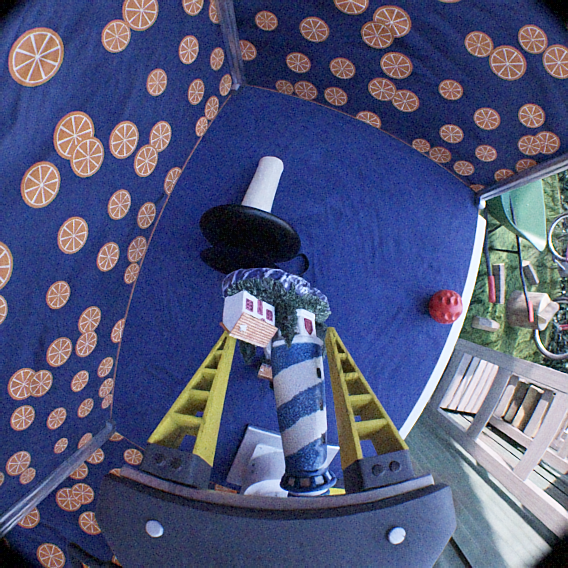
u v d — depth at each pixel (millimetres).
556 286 1163
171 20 114
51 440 152
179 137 281
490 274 754
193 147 332
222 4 136
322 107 335
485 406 619
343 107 322
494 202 768
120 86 132
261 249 259
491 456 433
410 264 335
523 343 1250
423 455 621
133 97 158
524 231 823
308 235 335
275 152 335
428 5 73
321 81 277
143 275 335
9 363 101
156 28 109
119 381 334
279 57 246
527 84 78
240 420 335
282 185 335
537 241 725
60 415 182
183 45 160
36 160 92
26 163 83
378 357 335
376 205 335
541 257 1256
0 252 84
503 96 121
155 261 335
